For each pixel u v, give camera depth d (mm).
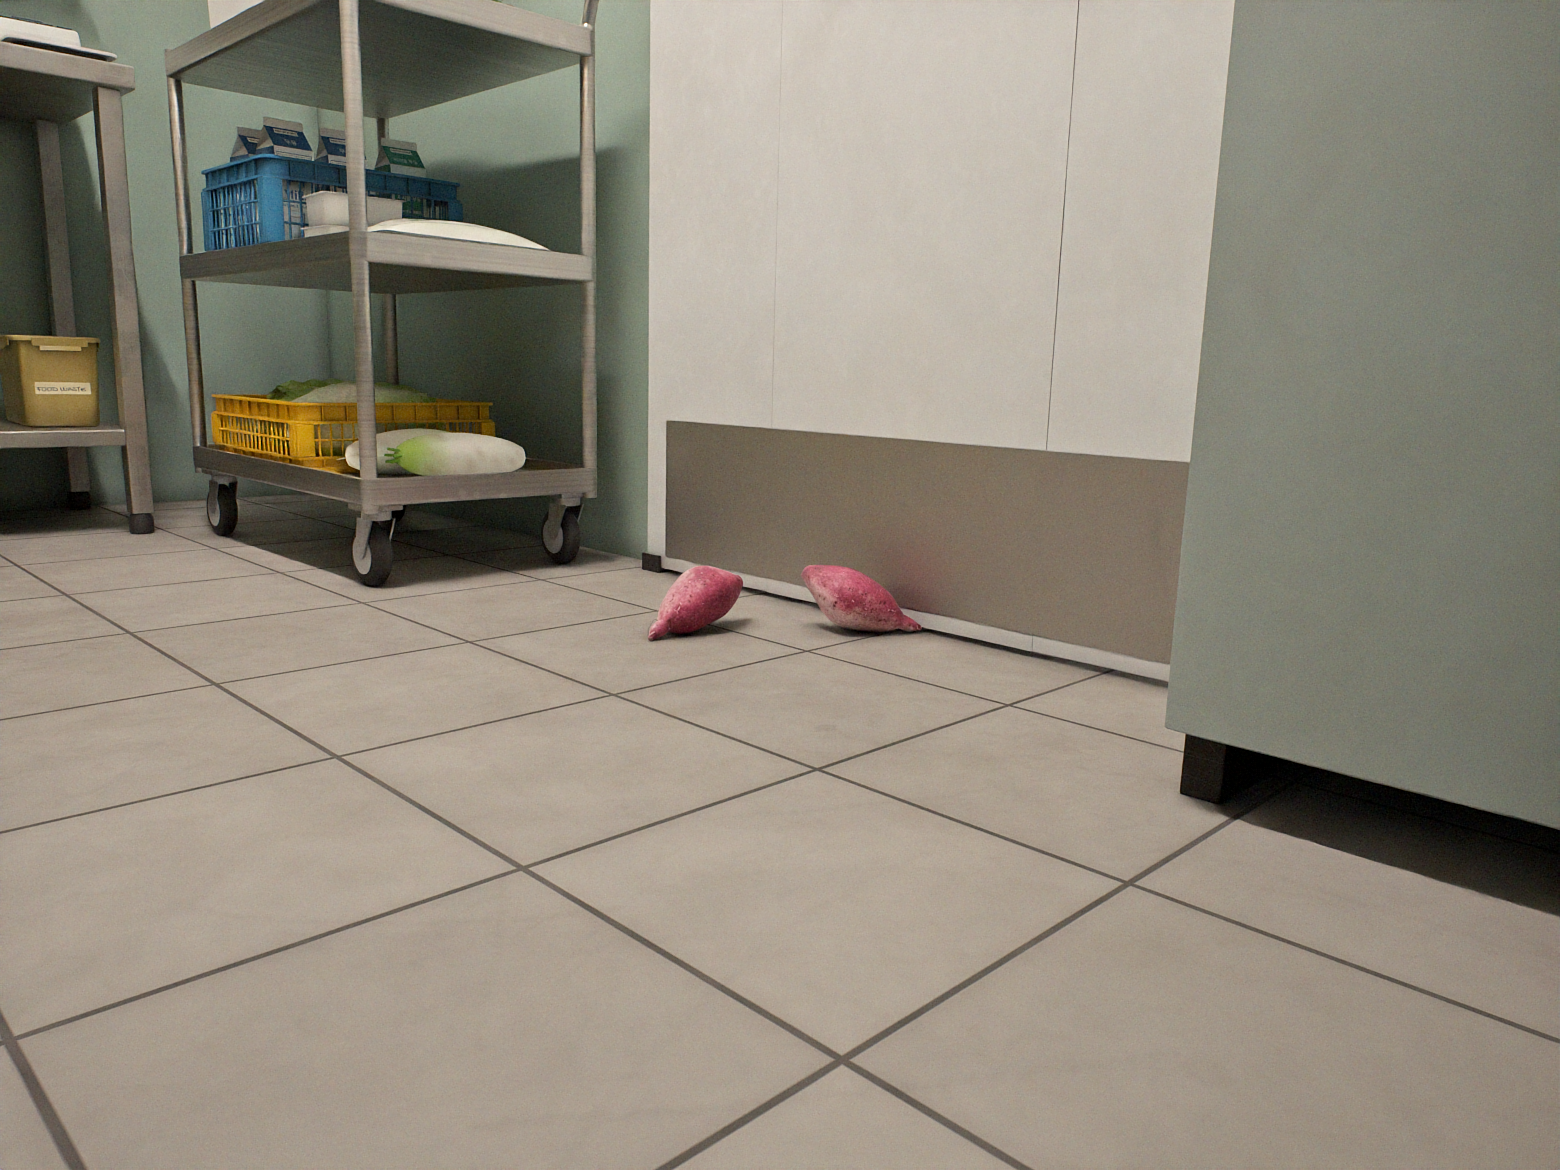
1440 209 736
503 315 2261
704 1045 581
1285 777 1003
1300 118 790
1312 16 777
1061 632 1369
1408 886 790
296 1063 556
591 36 1781
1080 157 1281
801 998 627
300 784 919
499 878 762
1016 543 1400
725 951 675
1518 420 719
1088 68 1261
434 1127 513
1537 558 720
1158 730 1127
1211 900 760
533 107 2106
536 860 791
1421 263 748
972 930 710
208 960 648
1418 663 777
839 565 1617
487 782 935
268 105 2662
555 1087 544
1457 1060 587
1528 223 703
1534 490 717
